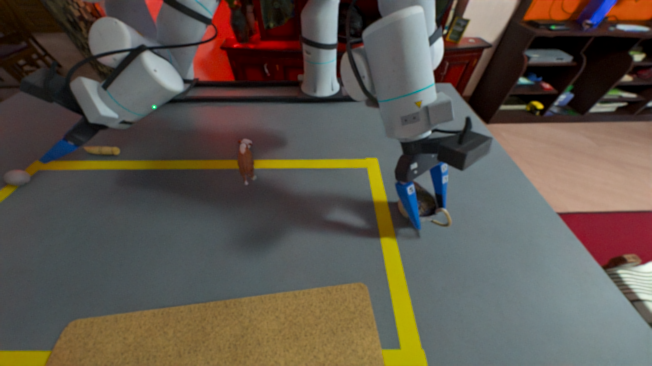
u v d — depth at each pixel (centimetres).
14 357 37.0
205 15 58.8
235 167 66.2
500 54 206.5
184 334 38.8
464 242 50.9
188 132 77.3
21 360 36.7
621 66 191.3
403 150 44.0
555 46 205.0
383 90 37.9
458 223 54.2
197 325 39.7
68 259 47.8
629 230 146.5
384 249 49.7
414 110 37.0
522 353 37.7
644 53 204.1
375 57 36.0
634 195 166.3
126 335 38.7
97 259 47.8
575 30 175.1
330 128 79.3
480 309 42.0
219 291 43.8
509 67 197.1
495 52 212.2
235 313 41.0
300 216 55.2
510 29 195.2
